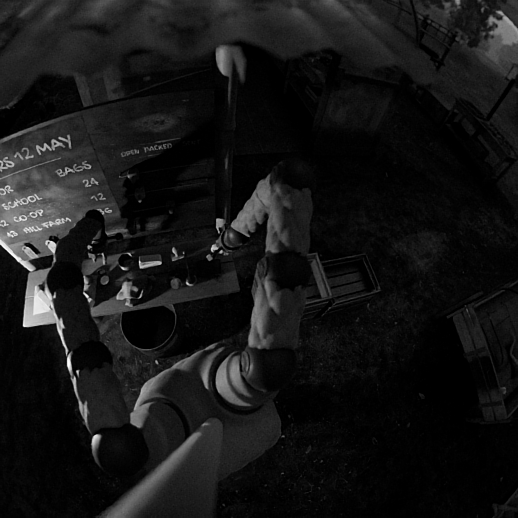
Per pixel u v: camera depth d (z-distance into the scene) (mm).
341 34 205
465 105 3422
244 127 3161
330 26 211
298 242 493
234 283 1170
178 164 814
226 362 573
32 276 1036
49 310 981
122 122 614
